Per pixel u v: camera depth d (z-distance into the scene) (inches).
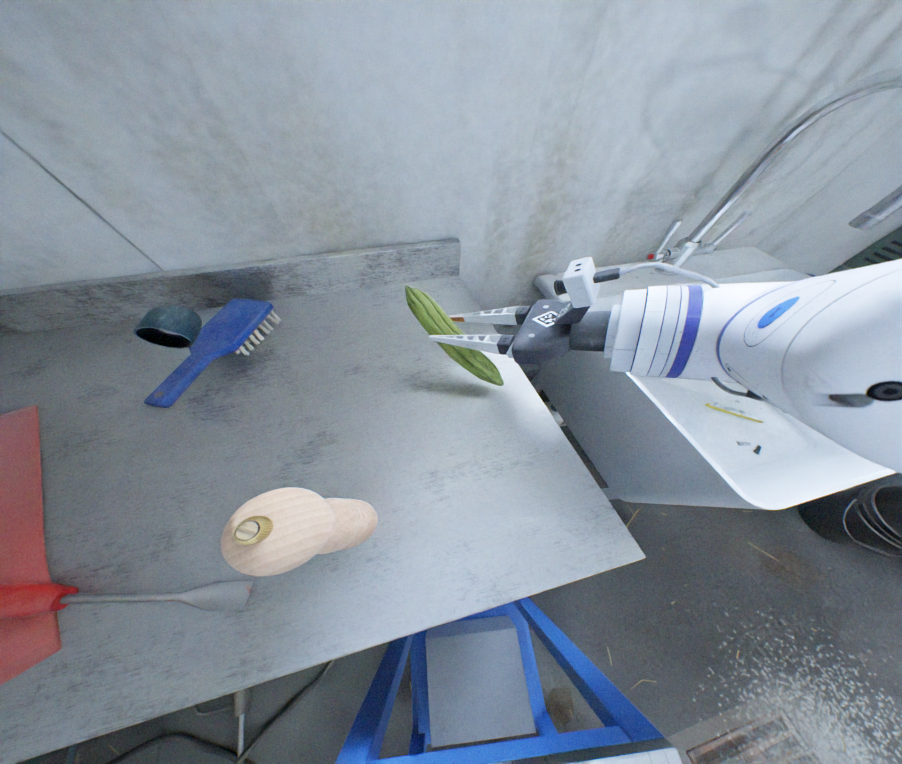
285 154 13.86
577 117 15.42
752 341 5.81
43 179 12.63
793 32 14.33
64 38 9.67
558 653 17.70
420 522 12.00
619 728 11.20
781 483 17.82
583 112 15.27
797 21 13.98
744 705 31.79
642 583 38.19
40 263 15.54
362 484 12.88
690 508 43.85
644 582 38.26
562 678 32.80
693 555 40.19
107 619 10.03
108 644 9.65
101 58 10.20
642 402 18.38
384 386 16.04
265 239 17.26
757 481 20.09
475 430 14.54
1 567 10.76
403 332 18.56
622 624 35.68
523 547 11.53
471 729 22.68
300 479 12.96
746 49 14.50
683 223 24.45
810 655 34.28
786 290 6.31
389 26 11.10
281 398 15.47
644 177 19.62
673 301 8.76
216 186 14.34
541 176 17.84
